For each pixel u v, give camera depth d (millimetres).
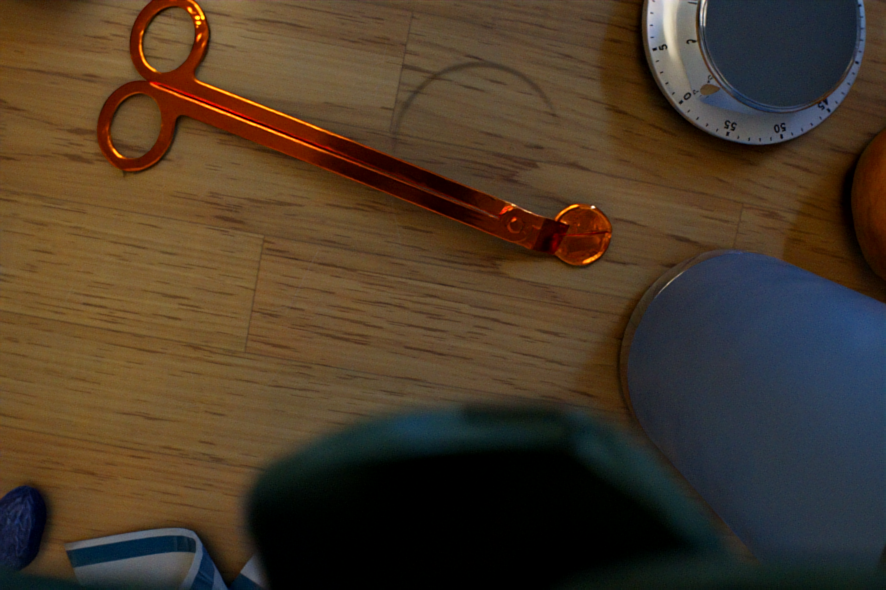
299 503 64
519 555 72
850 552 211
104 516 391
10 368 378
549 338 394
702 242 392
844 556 213
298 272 381
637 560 65
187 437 388
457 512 69
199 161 371
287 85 369
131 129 366
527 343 393
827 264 398
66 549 390
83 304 376
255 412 389
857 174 367
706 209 390
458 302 388
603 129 381
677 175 387
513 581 74
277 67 367
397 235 382
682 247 392
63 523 390
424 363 391
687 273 369
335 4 365
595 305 393
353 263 382
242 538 397
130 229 373
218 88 362
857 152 391
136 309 378
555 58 375
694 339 327
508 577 74
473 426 59
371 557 74
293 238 379
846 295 300
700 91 355
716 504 300
